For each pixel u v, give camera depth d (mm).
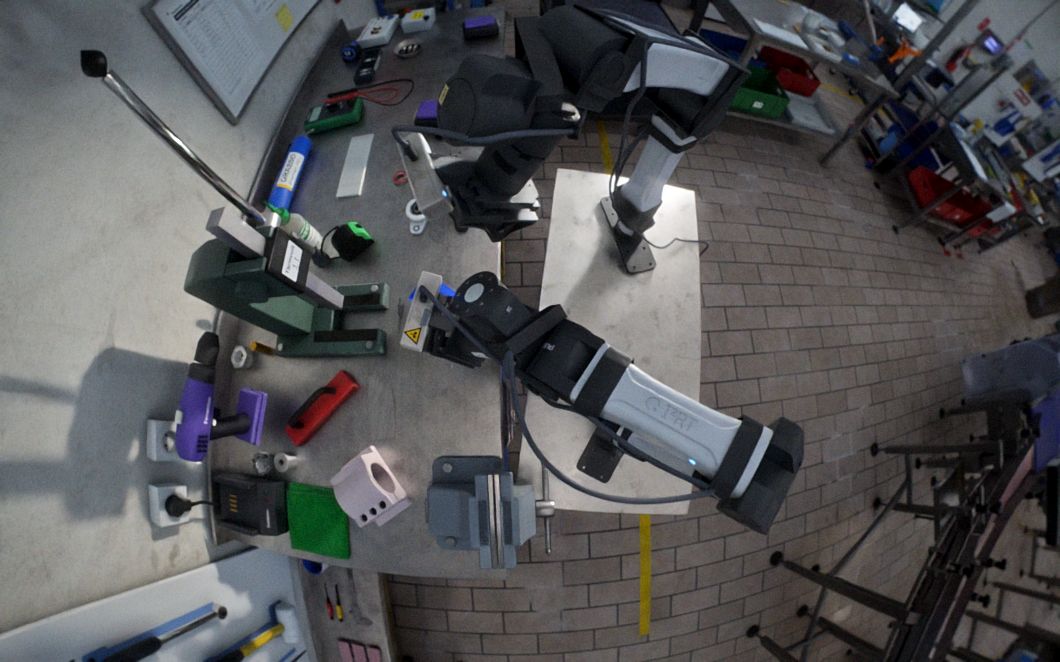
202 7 316
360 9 1012
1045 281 1970
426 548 540
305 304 589
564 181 795
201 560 412
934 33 1624
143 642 178
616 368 319
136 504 301
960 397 1497
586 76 224
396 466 577
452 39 884
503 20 918
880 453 1421
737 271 1675
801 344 1581
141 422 355
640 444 450
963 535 517
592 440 640
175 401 448
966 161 1021
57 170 160
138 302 366
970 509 518
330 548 521
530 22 220
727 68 305
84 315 247
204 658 289
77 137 179
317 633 698
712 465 258
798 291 1659
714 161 1865
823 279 1686
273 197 657
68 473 183
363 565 524
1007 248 2008
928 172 1494
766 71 1575
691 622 1228
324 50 829
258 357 618
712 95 342
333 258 647
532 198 361
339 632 709
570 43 210
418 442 589
